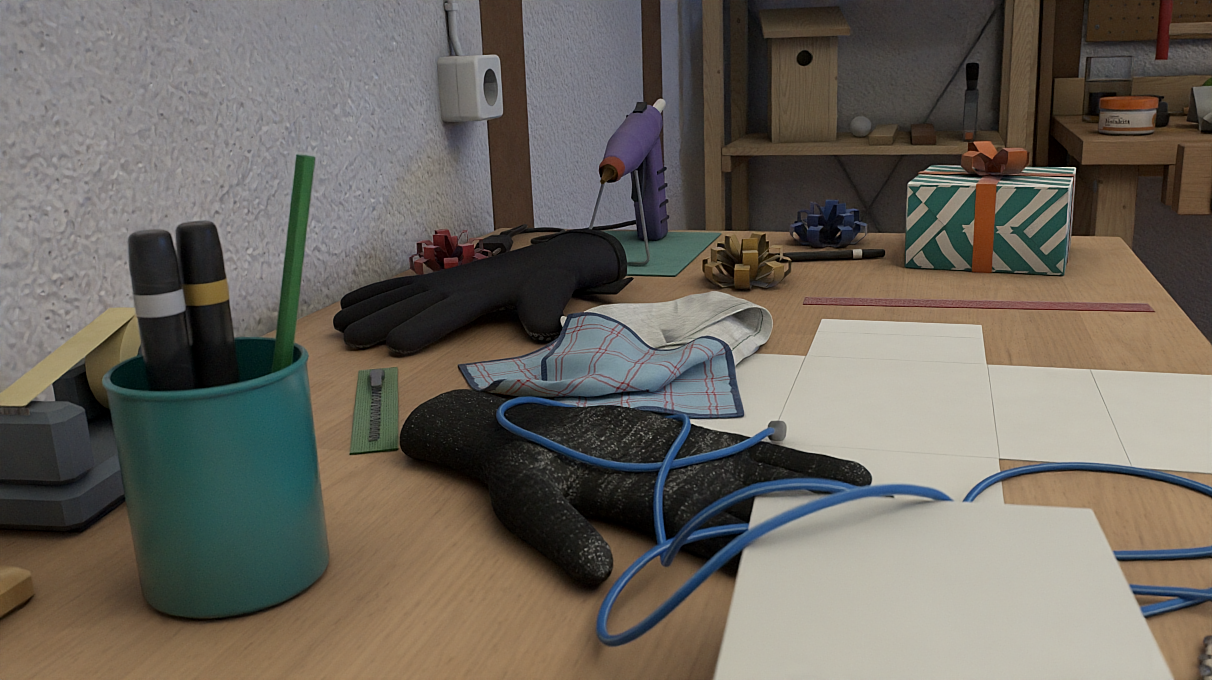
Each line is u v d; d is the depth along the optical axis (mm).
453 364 701
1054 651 257
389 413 607
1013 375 632
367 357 725
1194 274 2224
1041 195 868
